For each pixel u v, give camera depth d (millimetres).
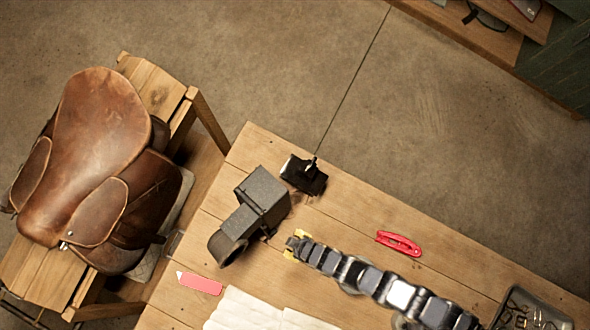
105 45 2156
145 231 1293
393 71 2301
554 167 2318
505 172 2276
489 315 1323
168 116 1287
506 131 2319
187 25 2222
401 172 2209
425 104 2289
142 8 2212
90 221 1095
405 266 1321
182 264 1253
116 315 1488
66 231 1059
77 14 2169
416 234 1342
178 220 1884
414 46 2342
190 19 2229
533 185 2283
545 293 1356
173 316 1223
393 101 2271
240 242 1067
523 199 2262
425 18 2329
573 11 1688
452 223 2194
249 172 1319
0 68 2074
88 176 1091
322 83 2244
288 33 2273
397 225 1341
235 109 2172
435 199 2205
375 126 2236
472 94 2333
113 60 2147
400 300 748
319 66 2259
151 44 2183
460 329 747
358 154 2201
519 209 2250
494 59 2340
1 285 1253
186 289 1241
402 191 2193
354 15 2335
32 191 1070
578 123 2388
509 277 1352
